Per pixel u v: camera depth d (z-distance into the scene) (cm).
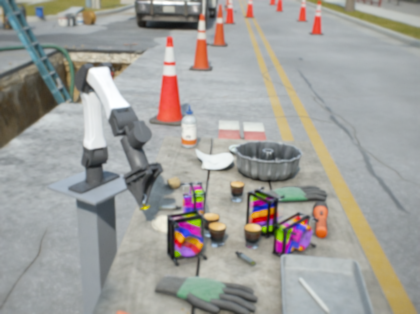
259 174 190.3
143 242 148.2
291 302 121.8
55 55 1045.3
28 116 889.6
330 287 128.1
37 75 944.0
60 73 1069.5
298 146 235.5
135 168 149.6
